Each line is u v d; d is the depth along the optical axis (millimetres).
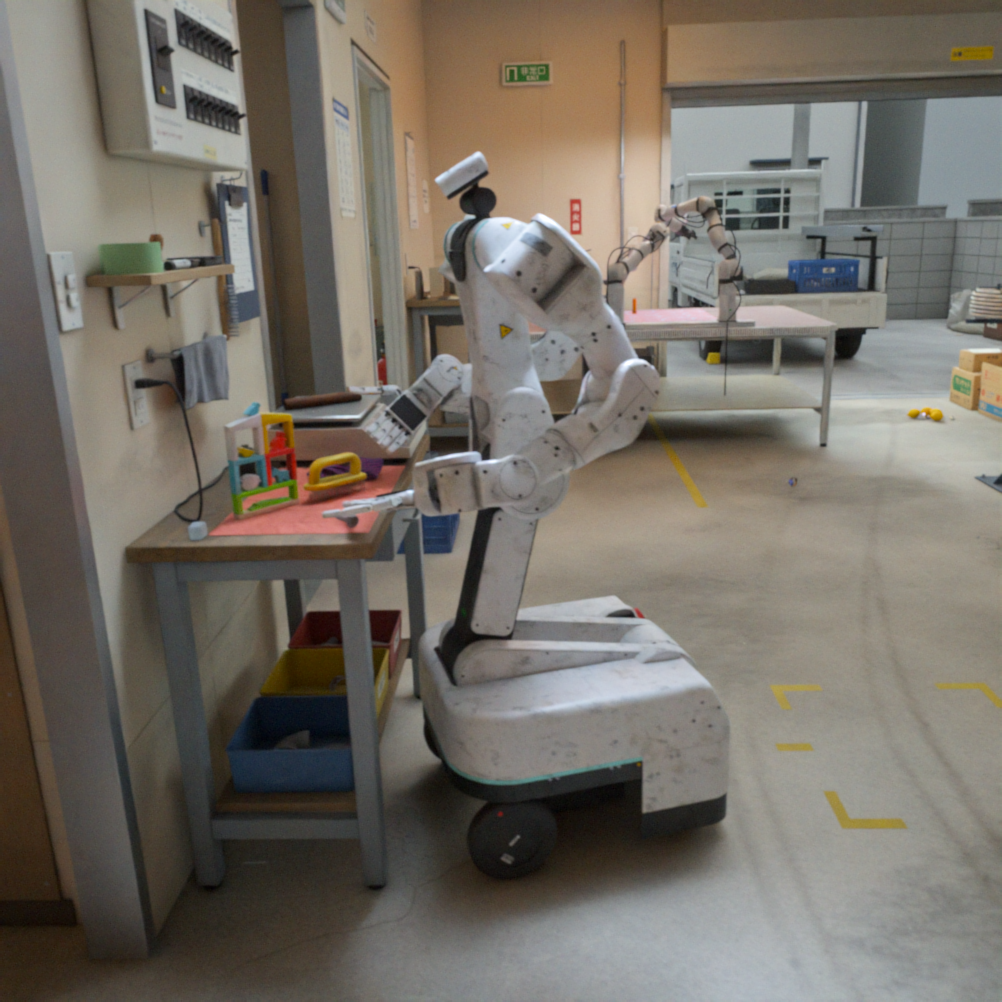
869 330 10890
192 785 1819
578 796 2021
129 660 1676
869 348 9394
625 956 1684
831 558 3624
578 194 6526
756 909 1789
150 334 1794
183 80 1761
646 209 6536
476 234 1651
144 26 1591
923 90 6227
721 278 5194
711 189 9812
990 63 5900
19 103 1340
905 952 1673
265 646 2490
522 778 1811
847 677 2681
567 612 2244
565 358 2033
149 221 1799
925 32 5865
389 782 2241
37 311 1390
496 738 1785
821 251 9615
